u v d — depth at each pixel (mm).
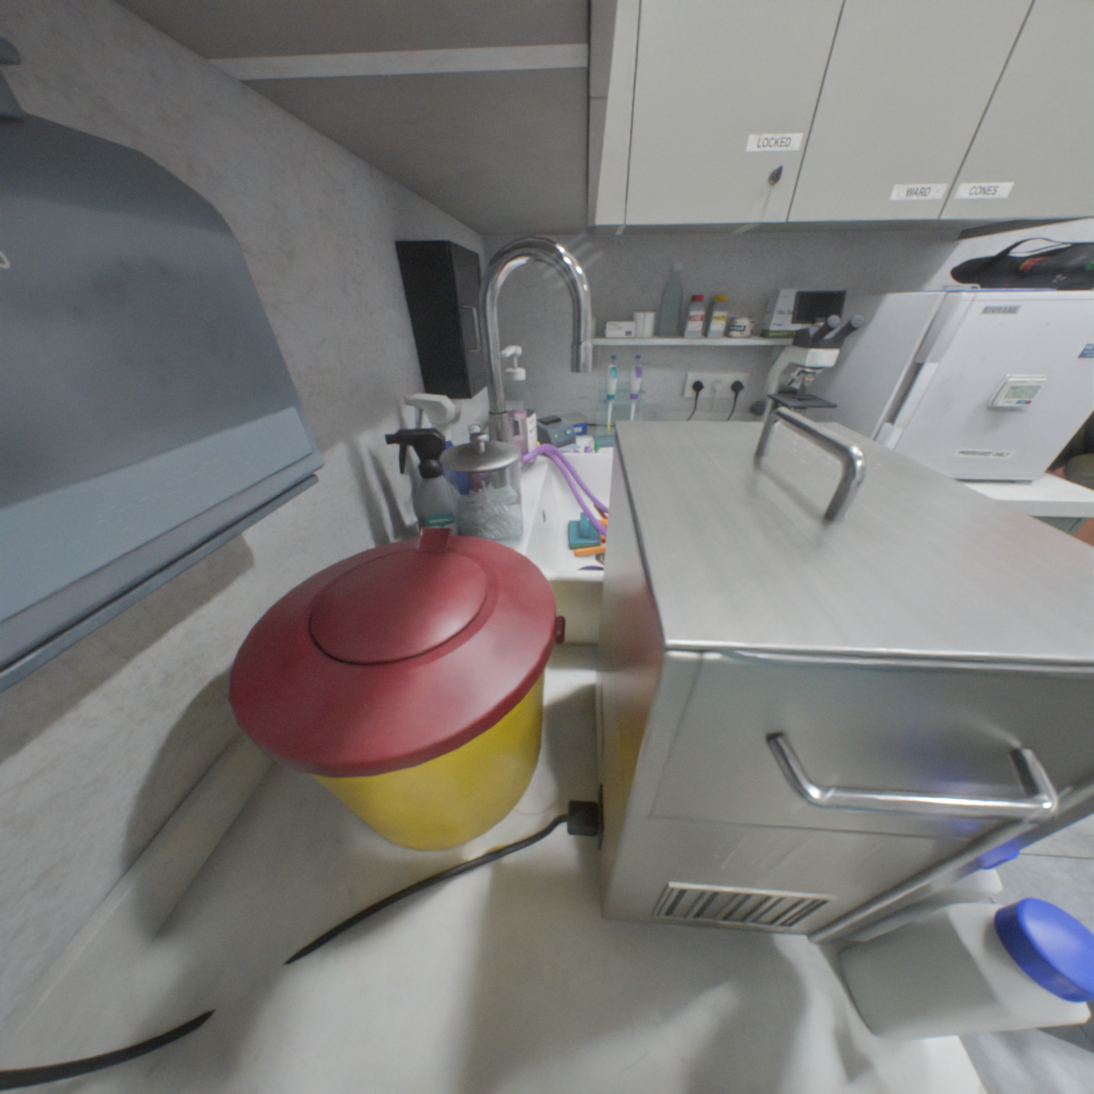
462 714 217
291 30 282
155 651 295
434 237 803
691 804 159
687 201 826
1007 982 173
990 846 158
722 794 152
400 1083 233
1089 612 109
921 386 861
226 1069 237
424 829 289
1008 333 793
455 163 553
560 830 344
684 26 690
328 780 232
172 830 299
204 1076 235
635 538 152
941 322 801
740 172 795
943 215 815
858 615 108
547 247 387
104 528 176
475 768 258
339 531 515
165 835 296
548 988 265
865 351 1016
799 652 99
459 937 286
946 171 776
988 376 841
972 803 110
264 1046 244
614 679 237
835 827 164
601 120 366
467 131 450
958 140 751
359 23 276
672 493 178
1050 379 837
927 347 832
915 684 106
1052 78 699
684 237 1139
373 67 327
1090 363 815
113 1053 221
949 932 195
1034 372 831
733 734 126
